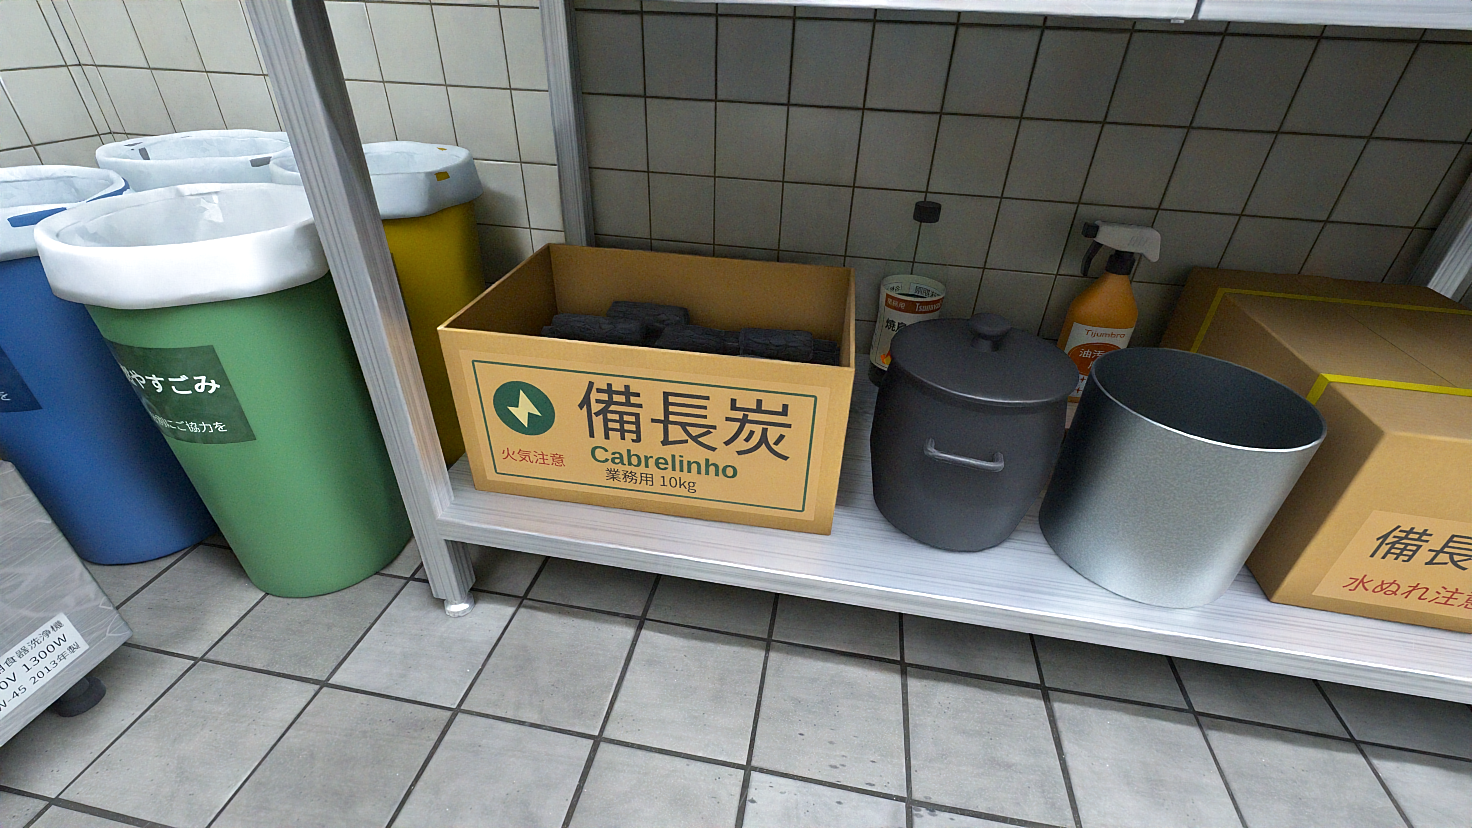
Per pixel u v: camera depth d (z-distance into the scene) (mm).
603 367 615
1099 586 635
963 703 702
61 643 595
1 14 952
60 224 603
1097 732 677
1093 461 605
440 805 598
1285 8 337
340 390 707
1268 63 777
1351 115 789
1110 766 647
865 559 657
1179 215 880
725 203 983
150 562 839
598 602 804
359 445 750
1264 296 759
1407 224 838
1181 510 558
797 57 864
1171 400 688
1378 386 578
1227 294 763
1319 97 786
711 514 693
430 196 815
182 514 837
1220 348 760
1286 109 798
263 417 656
